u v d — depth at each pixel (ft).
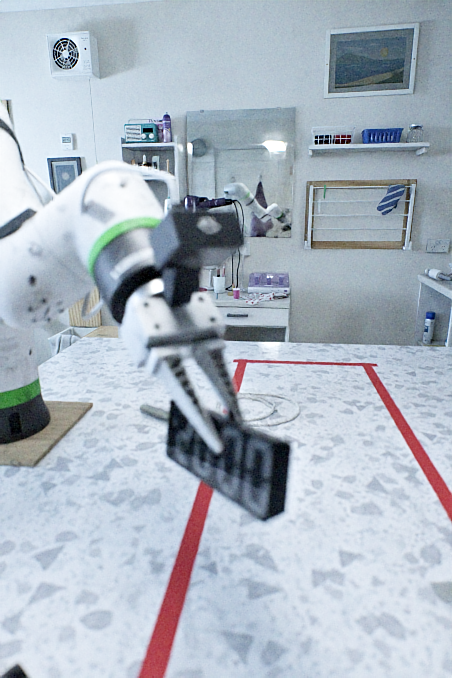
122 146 7.983
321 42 7.651
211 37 7.869
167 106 8.293
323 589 1.636
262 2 7.609
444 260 8.361
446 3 7.247
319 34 7.622
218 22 7.788
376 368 3.889
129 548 1.841
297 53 7.749
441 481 2.276
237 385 3.533
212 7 7.736
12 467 2.427
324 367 3.922
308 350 4.395
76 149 8.753
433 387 3.469
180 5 7.797
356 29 7.477
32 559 1.786
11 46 8.387
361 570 1.721
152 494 2.189
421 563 1.753
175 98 8.234
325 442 2.665
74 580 1.684
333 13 7.508
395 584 1.656
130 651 1.411
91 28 8.104
